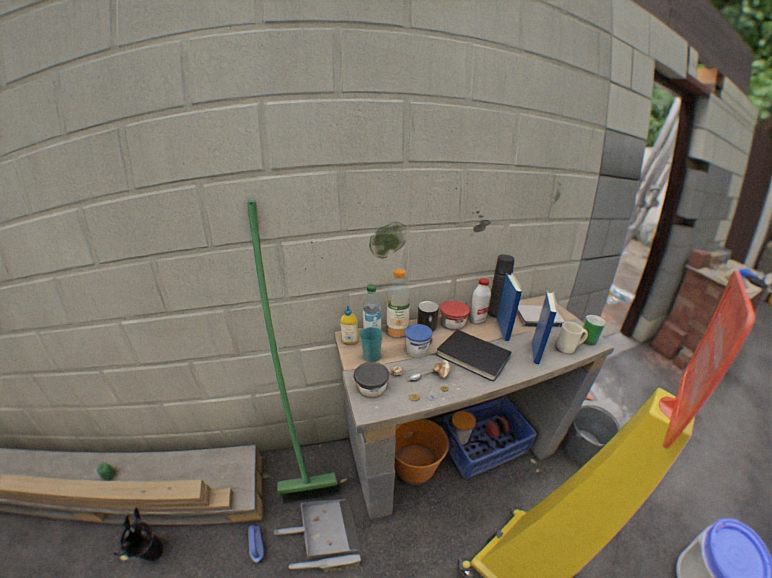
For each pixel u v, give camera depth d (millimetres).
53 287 782
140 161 732
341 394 1339
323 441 1475
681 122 1406
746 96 1330
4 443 954
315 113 820
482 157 1015
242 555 914
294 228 960
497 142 1002
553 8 801
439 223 1090
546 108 983
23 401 905
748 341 1847
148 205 794
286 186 895
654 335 2127
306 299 1089
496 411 1575
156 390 1083
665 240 1743
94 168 690
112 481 892
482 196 1085
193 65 661
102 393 1017
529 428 1331
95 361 949
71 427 1043
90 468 1003
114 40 550
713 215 1696
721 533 564
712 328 365
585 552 489
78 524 833
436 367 906
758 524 625
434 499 1183
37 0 393
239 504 1012
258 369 1168
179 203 822
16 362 827
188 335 1019
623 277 3265
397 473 1292
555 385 1197
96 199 733
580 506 509
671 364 1790
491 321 1188
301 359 1199
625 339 2142
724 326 300
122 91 625
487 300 1138
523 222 1189
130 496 856
